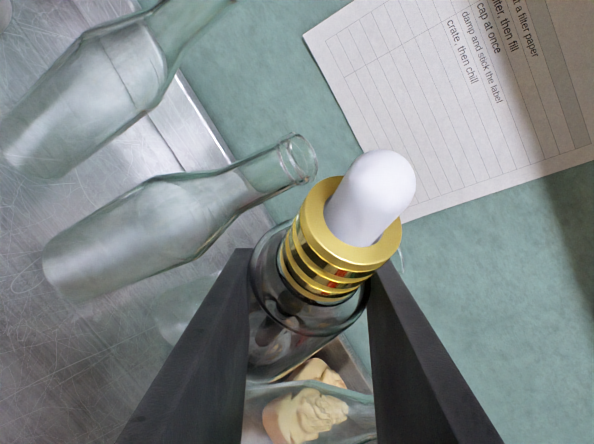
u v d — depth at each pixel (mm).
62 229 321
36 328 285
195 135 423
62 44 373
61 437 277
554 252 370
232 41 377
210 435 60
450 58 321
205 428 57
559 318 401
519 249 380
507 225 373
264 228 453
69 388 291
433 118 348
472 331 445
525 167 341
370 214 63
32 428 265
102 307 329
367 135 375
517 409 478
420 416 53
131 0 378
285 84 380
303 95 380
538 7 285
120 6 380
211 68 398
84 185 348
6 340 268
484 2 295
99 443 296
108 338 325
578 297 383
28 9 355
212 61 394
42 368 280
